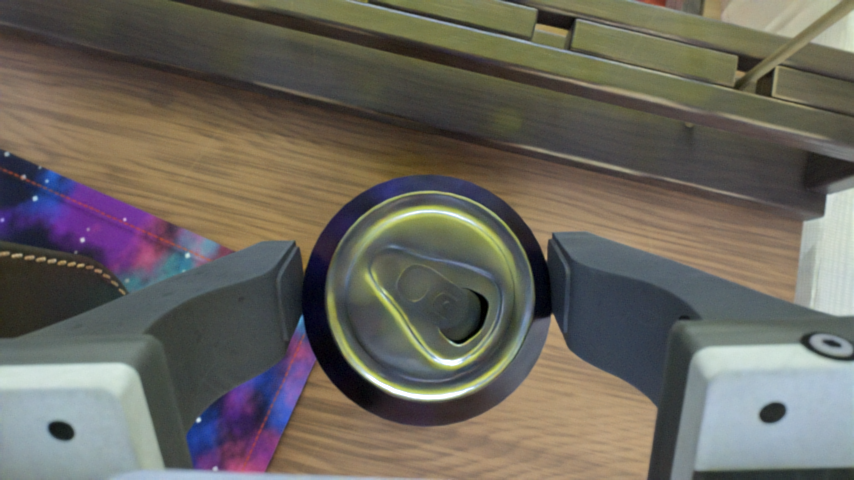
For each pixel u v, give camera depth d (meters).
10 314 0.149
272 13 0.188
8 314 0.149
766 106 0.188
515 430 0.226
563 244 0.119
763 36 0.192
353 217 0.121
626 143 0.235
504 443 0.225
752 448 0.057
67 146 0.238
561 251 0.119
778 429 0.056
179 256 0.230
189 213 0.235
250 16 0.194
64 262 0.181
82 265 0.191
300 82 0.233
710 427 0.056
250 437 0.220
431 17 0.190
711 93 0.188
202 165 0.239
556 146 0.233
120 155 0.238
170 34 0.235
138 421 0.058
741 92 0.189
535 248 0.125
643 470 0.226
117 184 0.236
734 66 0.190
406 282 0.115
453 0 0.190
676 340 0.061
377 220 0.116
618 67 0.188
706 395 0.054
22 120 0.239
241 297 0.105
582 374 0.231
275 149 0.241
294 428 0.223
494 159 0.244
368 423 0.225
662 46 0.190
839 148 0.190
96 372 0.057
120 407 0.055
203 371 0.102
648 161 0.234
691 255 0.240
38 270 0.167
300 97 0.235
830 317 0.062
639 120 0.236
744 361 0.054
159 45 0.234
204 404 0.103
